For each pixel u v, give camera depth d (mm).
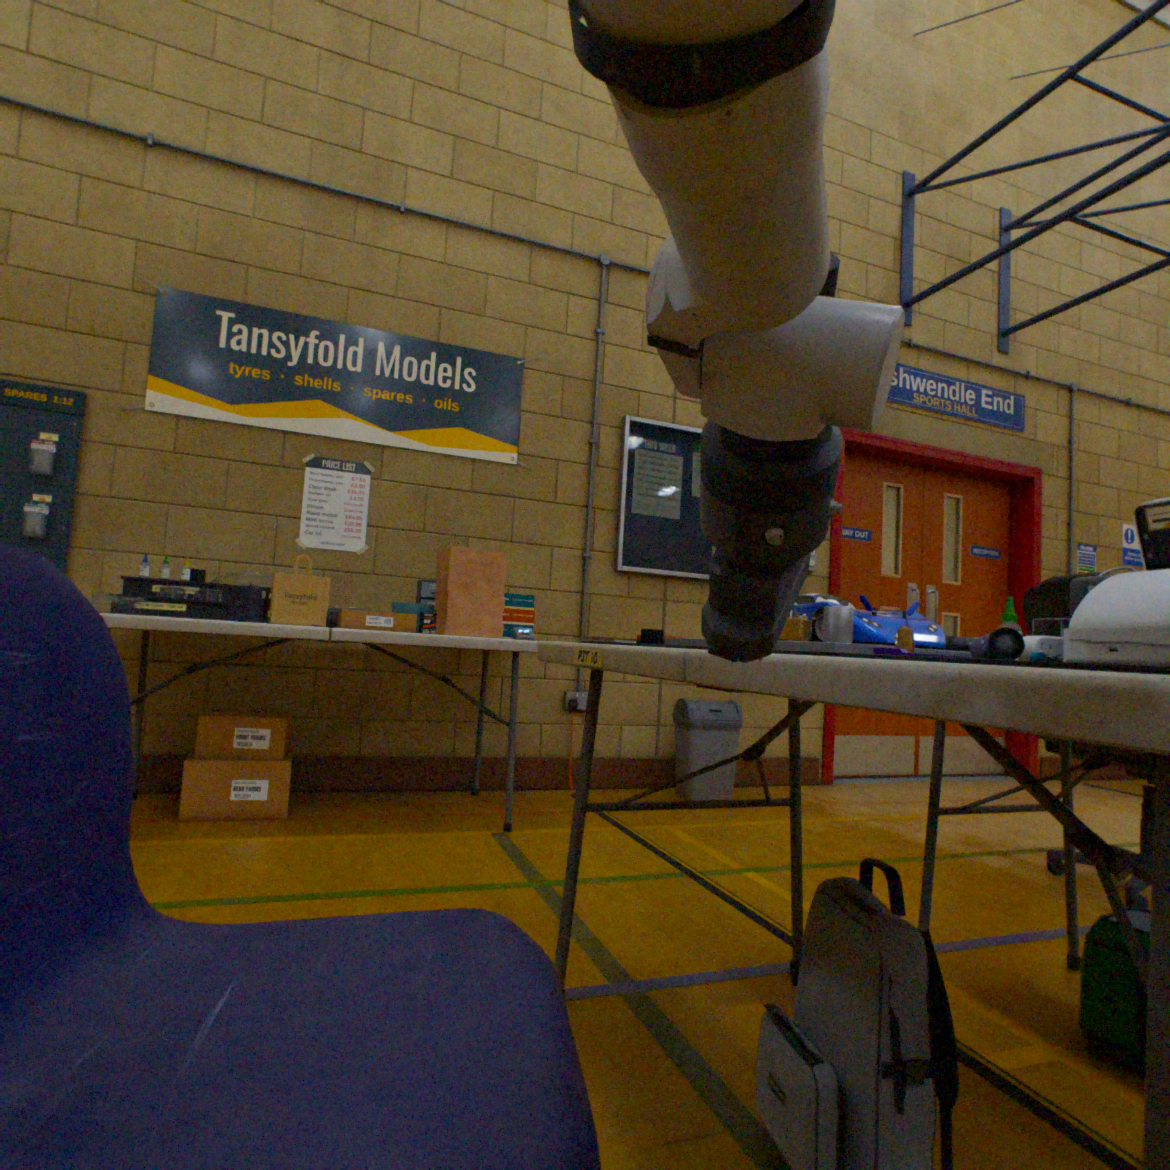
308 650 3324
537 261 3815
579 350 3878
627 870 2427
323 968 616
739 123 219
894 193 4740
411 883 2164
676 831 2989
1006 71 5174
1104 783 5011
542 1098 443
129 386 3111
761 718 4183
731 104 213
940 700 569
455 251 3658
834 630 834
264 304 3322
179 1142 405
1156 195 5727
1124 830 3517
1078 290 5350
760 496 428
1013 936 2022
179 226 3209
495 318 3720
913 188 4706
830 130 4571
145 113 3182
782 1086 1033
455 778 3519
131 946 613
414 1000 565
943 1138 986
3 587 558
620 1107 1168
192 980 593
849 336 363
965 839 3135
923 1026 971
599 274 3941
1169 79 5843
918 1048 959
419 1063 480
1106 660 536
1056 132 5338
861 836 3085
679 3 189
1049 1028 1516
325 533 3371
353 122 3504
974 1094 1265
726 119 218
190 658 3148
